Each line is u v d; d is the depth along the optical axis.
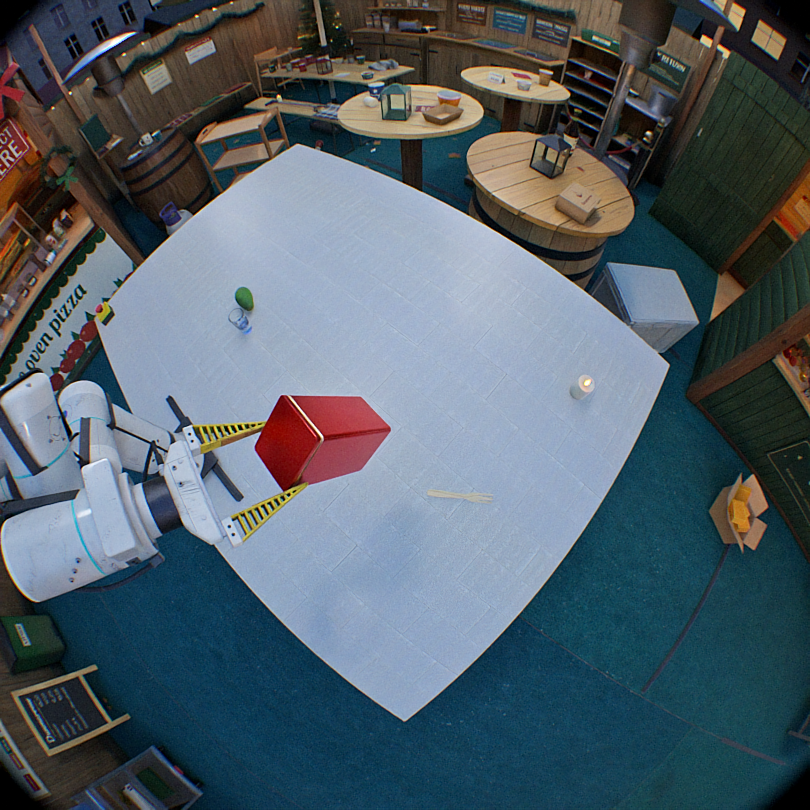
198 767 1.022
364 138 2.736
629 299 1.523
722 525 1.414
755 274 1.842
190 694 1.262
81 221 1.329
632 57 0.700
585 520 0.751
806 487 1.080
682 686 1.128
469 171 1.094
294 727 1.234
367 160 2.576
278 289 1.001
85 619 1.361
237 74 2.832
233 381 0.905
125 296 1.062
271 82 3.336
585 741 1.103
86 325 1.830
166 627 1.415
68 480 0.249
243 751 1.134
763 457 1.396
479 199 1.231
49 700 0.620
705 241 2.010
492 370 0.887
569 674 1.298
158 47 1.621
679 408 1.749
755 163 1.077
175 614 1.450
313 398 0.437
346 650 0.672
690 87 1.309
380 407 0.865
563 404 0.850
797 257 0.834
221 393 0.895
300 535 0.768
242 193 1.204
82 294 1.655
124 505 0.242
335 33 2.656
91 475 0.224
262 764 1.104
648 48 0.604
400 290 0.977
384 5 2.255
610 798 0.829
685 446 1.668
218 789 0.955
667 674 1.190
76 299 1.626
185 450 0.339
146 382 0.921
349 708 1.293
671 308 1.507
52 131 1.055
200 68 2.347
